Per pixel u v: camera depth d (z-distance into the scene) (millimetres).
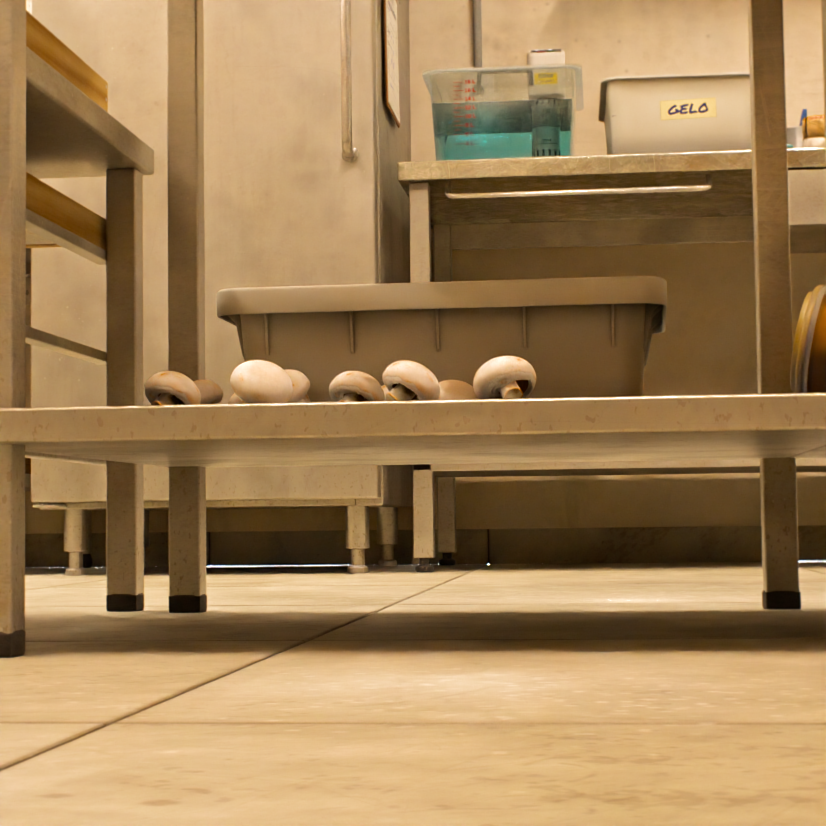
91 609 2262
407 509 4260
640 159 3607
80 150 2128
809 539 4146
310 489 3549
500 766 796
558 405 1416
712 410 1402
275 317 1866
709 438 1532
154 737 918
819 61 4222
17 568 1484
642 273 4235
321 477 3548
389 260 3784
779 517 2079
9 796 726
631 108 3659
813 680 1188
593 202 3944
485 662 1366
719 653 1428
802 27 4232
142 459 1893
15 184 1499
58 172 2260
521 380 1502
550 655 1428
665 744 866
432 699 1092
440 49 4326
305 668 1330
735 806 680
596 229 4182
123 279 2226
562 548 4208
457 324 1840
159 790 737
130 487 2208
